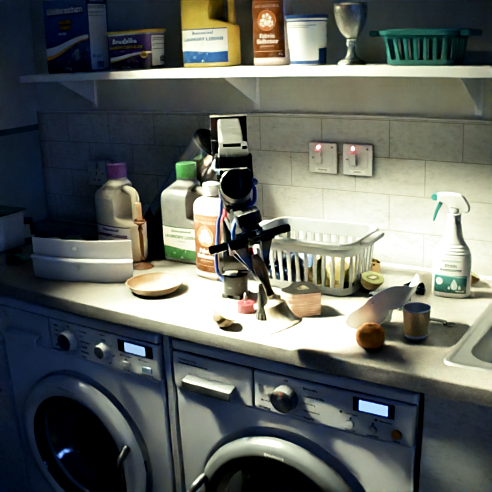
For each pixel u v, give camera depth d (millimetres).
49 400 1959
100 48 2216
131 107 2361
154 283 1903
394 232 1951
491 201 1781
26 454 2156
